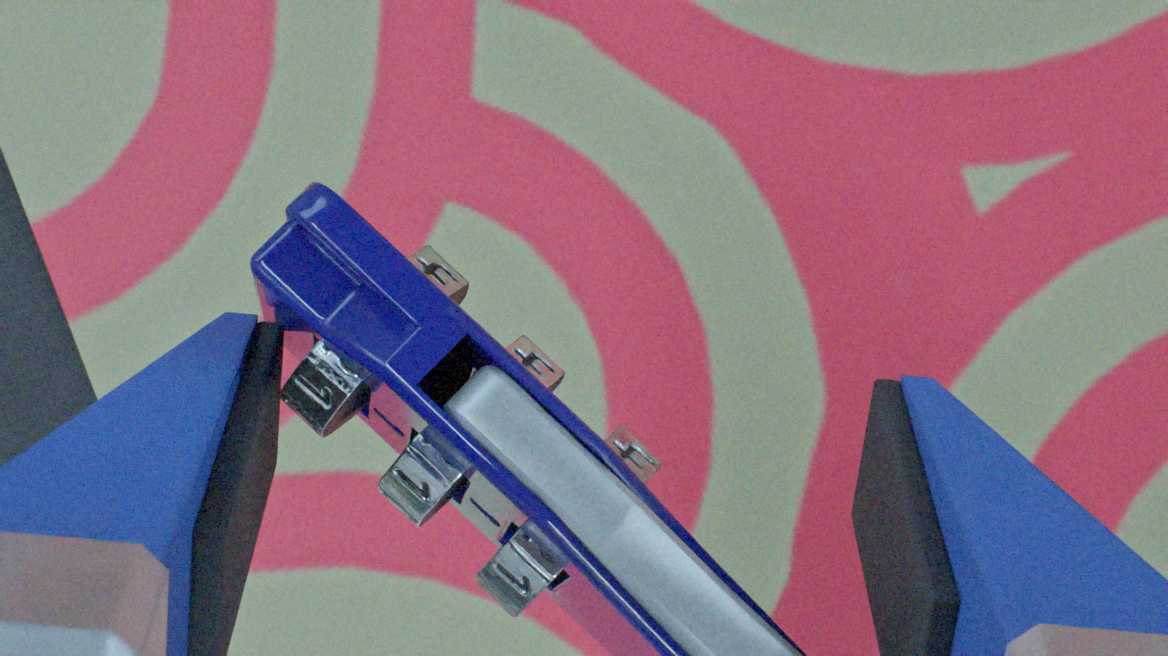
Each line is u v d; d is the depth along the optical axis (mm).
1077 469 253
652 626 158
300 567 253
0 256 256
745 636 155
